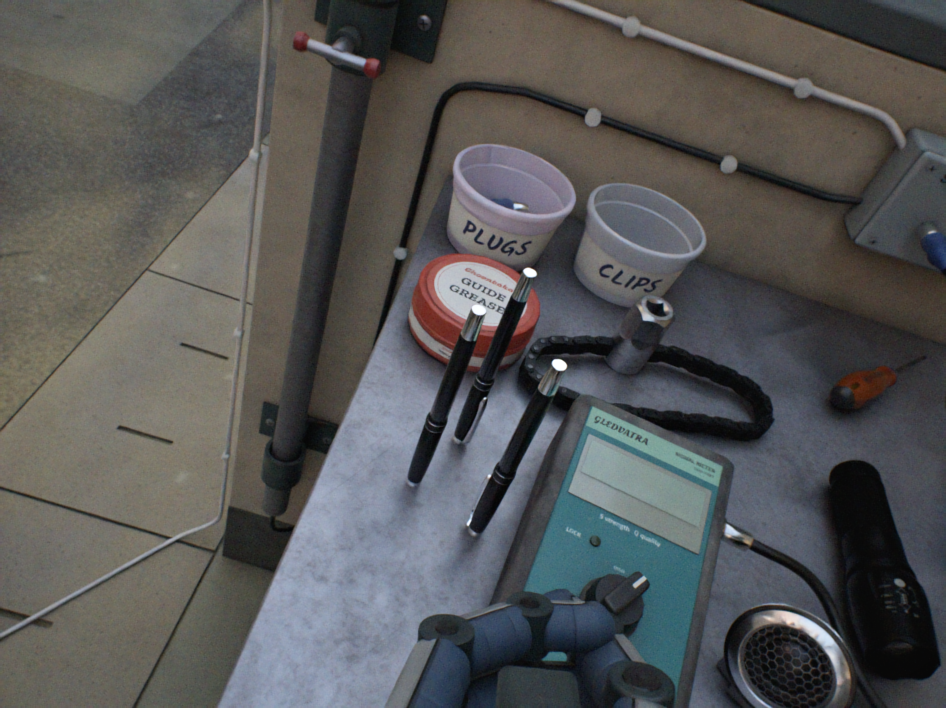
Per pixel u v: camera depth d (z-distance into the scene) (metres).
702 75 0.604
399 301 0.547
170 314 1.532
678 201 0.677
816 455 0.554
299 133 0.698
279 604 0.366
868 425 0.597
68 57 2.085
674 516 0.399
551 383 0.337
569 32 0.600
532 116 0.649
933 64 0.573
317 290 0.719
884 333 0.703
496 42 0.615
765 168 0.644
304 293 0.726
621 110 0.633
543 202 0.638
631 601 0.339
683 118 0.629
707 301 0.660
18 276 1.495
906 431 0.605
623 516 0.392
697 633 0.367
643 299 0.529
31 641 1.049
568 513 0.387
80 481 1.229
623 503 0.397
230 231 1.765
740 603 0.442
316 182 0.650
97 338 1.440
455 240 0.606
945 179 0.579
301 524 0.399
